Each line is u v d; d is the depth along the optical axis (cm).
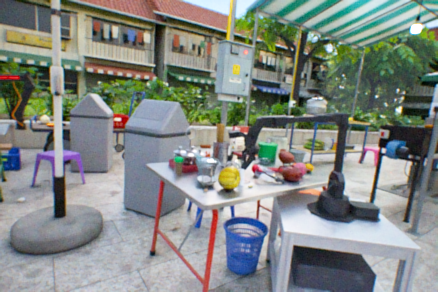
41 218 149.2
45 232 135.9
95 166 277.9
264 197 104.2
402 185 251.5
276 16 371.4
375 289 107.6
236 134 104.7
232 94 327.6
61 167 148.0
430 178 253.7
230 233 127.3
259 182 118.3
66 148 299.2
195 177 117.1
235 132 104.3
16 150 291.7
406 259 91.1
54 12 132.5
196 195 94.6
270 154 162.6
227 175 100.3
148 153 179.9
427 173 190.7
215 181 105.7
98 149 275.6
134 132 182.5
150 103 192.8
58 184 147.5
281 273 96.9
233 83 314.6
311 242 93.9
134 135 183.7
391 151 211.2
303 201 126.1
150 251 141.2
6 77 192.1
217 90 316.7
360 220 109.1
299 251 112.9
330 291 103.9
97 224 153.7
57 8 133.3
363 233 97.2
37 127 288.3
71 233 139.4
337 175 109.3
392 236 96.9
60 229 139.9
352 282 102.3
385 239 94.0
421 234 198.4
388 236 96.6
